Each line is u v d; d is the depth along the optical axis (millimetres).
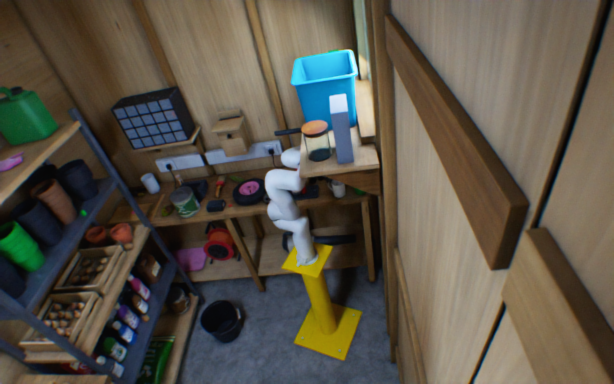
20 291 1284
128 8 1771
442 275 623
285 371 2210
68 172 1723
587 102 184
